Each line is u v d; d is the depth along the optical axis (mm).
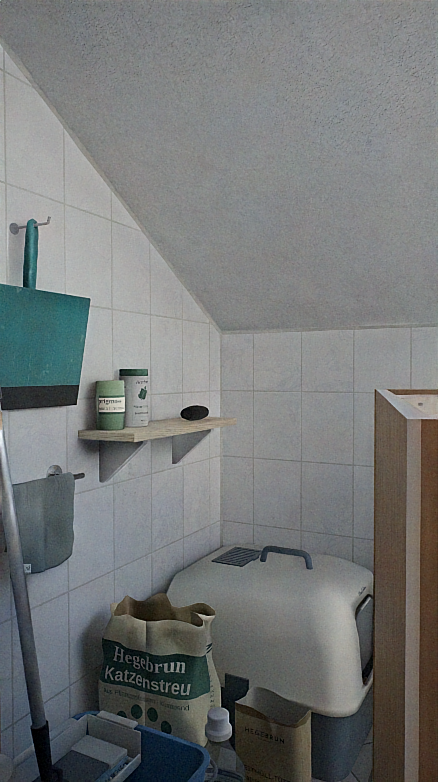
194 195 1312
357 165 1134
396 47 915
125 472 1411
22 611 900
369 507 1623
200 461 1727
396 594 350
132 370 1319
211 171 1236
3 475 911
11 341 1022
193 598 1391
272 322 1704
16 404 1060
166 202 1354
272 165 1183
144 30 988
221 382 1828
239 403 1802
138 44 1014
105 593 1351
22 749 1137
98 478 1324
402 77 956
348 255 1370
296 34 934
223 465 1834
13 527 909
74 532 1257
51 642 1201
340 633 1244
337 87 999
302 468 1712
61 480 1127
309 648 1243
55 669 1212
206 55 1002
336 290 1499
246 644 1311
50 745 974
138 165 1270
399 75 954
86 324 1180
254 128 1113
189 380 1666
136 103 1125
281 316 1665
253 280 1543
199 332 1712
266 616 1301
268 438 1760
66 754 985
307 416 1700
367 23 893
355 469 1639
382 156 1102
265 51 971
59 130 1203
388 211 1220
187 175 1262
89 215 1287
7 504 909
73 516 1154
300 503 1718
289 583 1343
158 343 1527
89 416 1295
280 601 1300
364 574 1459
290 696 1252
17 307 1019
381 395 591
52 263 1191
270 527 1765
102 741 1018
